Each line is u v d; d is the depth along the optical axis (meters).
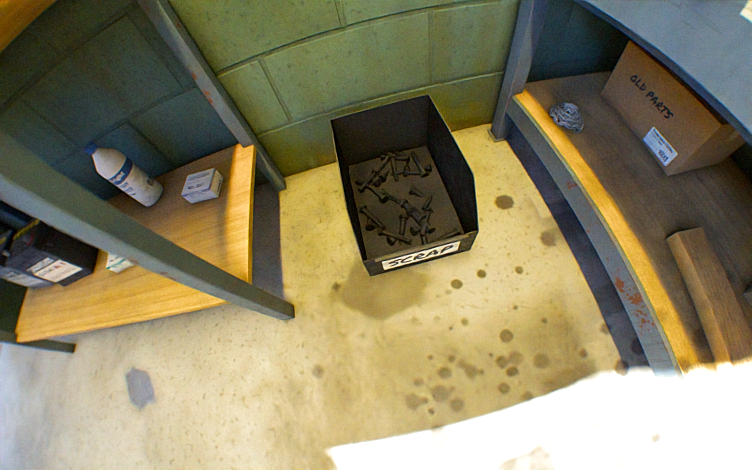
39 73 0.417
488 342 0.608
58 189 0.191
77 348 0.802
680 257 0.406
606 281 0.605
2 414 0.701
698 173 0.489
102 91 0.519
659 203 0.483
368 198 0.825
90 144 0.518
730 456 0.234
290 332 0.710
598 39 0.648
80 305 0.601
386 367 0.627
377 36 0.598
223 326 0.750
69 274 0.616
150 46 0.478
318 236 0.836
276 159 0.895
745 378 0.260
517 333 0.603
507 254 0.700
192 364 0.708
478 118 0.903
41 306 0.636
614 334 0.542
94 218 0.229
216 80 0.573
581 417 0.479
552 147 0.609
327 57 0.623
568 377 0.528
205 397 0.656
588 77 0.711
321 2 0.503
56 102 0.489
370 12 0.542
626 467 0.399
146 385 0.694
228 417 0.622
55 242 0.544
